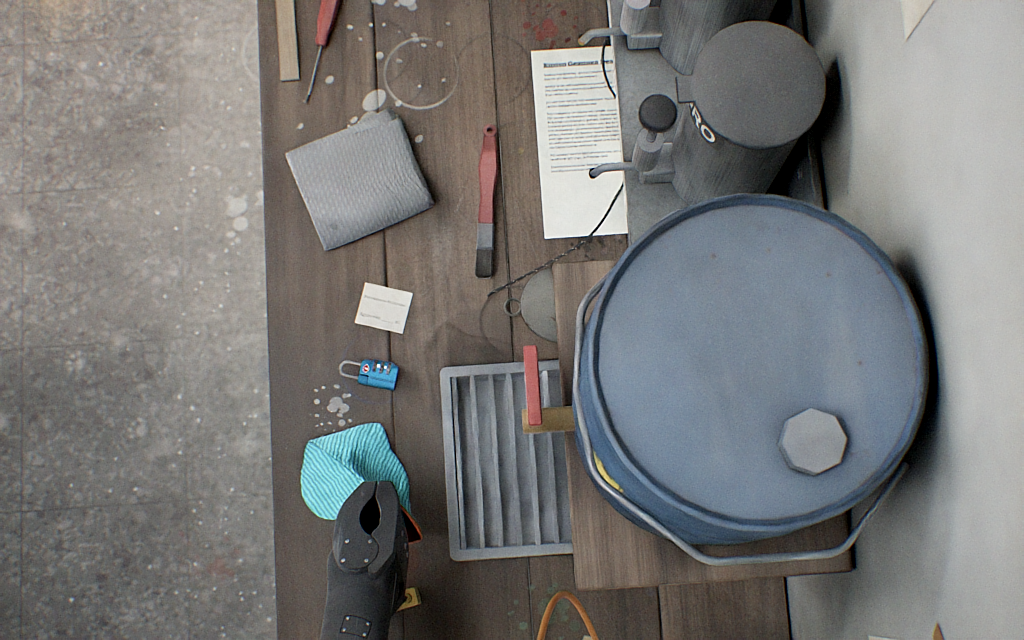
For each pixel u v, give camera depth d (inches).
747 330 35.95
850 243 36.40
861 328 35.95
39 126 99.62
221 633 92.44
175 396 95.65
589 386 35.74
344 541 51.49
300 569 59.15
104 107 99.89
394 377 60.25
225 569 93.28
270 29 64.10
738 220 36.54
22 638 92.42
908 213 37.99
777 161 45.19
